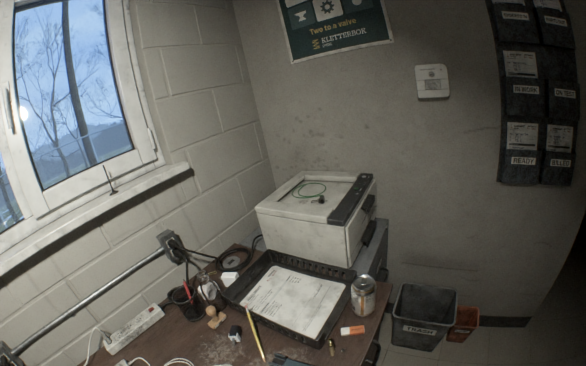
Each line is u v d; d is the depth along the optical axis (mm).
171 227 789
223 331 571
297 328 540
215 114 937
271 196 912
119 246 625
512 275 639
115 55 597
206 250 920
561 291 565
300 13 798
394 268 1041
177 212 811
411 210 881
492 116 552
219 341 537
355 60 774
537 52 342
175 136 793
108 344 473
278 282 728
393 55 686
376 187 942
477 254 742
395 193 899
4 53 261
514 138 516
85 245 527
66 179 532
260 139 1176
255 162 1152
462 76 570
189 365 458
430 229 855
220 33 912
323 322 541
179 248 692
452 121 654
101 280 557
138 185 632
